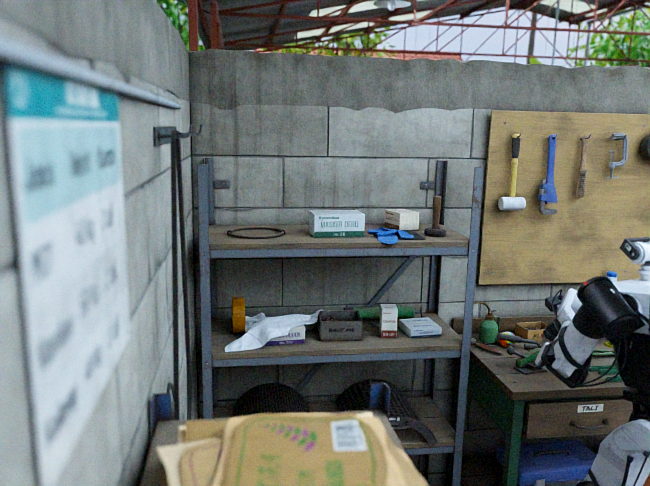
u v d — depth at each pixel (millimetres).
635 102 2499
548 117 2421
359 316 2234
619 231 2576
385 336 2225
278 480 802
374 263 2476
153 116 1273
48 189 551
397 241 2057
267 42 12139
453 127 2406
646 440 1585
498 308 2607
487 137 2436
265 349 2090
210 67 2218
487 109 2412
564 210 2517
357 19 7751
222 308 2421
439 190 2442
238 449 876
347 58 2288
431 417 2436
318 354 2097
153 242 1253
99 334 745
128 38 984
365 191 2407
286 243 1997
